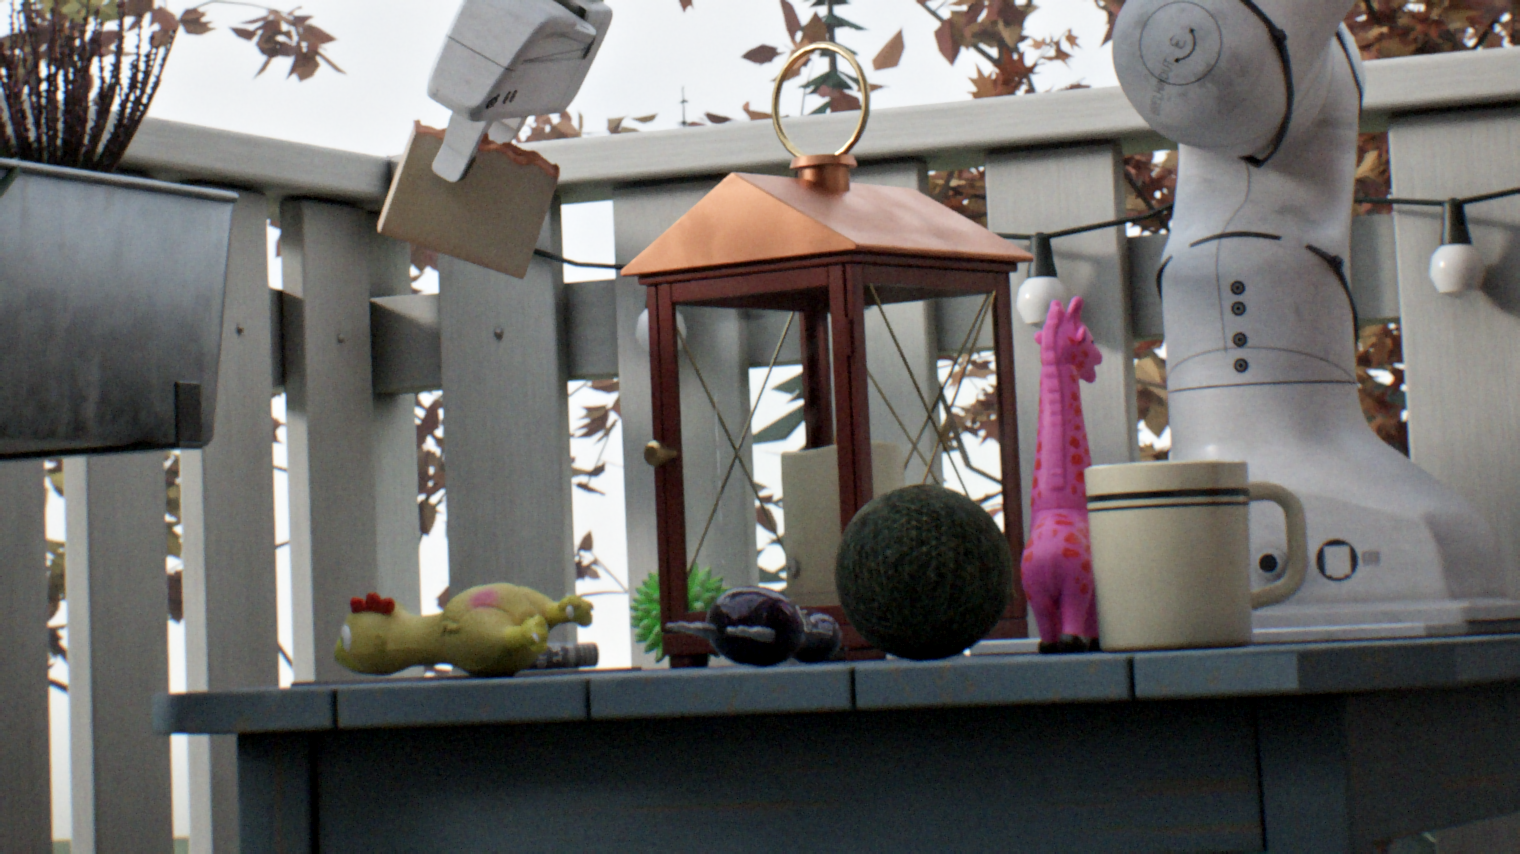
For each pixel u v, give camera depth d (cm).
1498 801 235.4
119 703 283.0
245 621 298.2
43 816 273.8
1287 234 253.4
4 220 239.6
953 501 218.7
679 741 219.5
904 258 261.7
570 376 314.9
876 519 218.3
